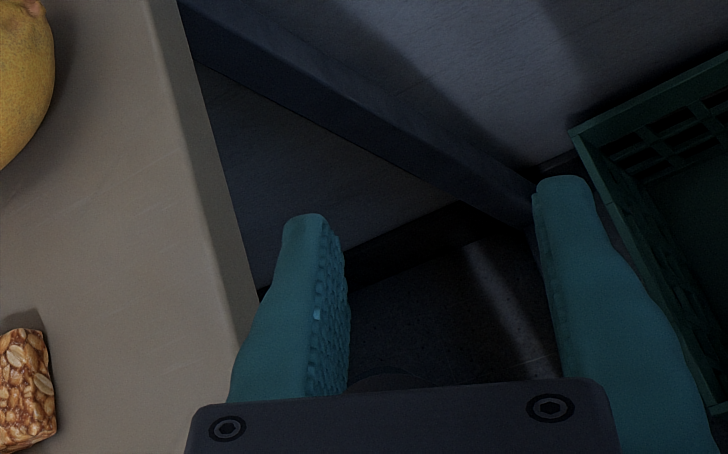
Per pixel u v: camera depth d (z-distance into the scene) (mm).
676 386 112
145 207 369
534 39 702
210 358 333
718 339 797
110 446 357
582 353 122
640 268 732
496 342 979
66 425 374
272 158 809
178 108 372
